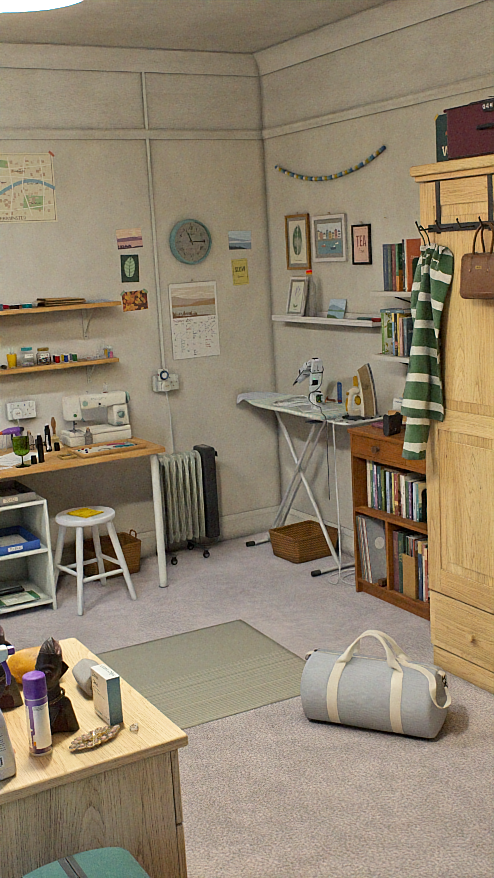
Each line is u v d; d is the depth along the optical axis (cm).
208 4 438.8
